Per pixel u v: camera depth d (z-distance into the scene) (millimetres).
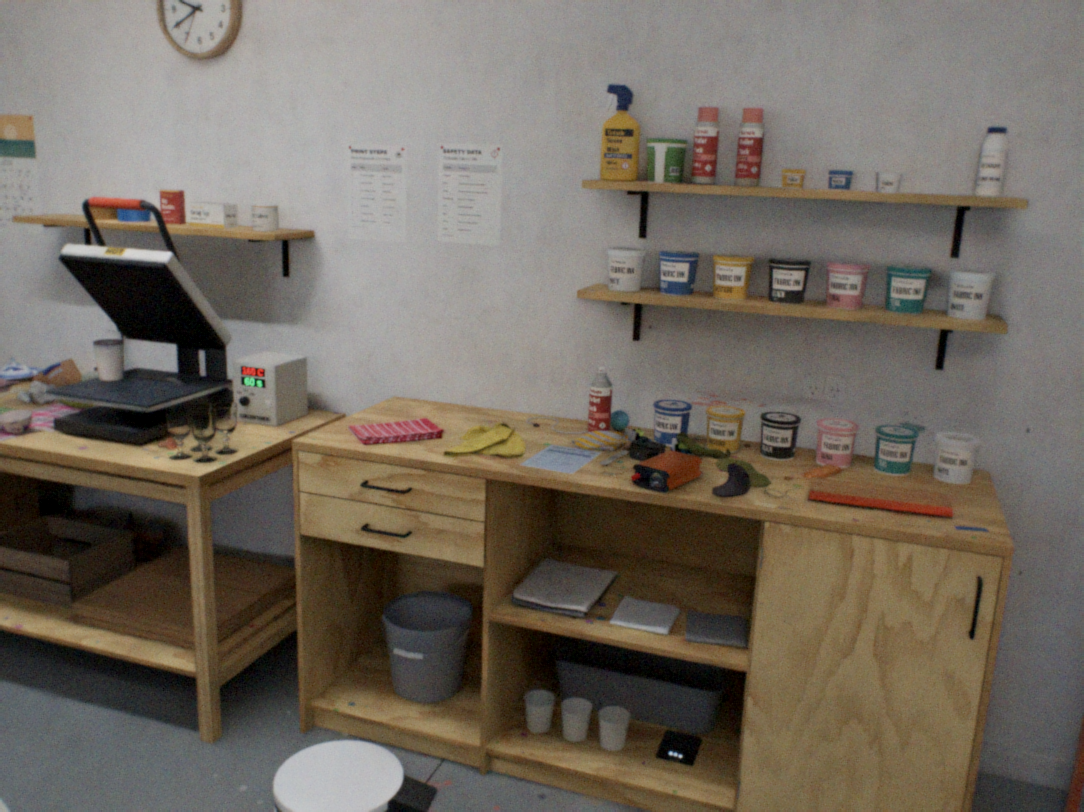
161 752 2712
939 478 2481
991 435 2575
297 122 3068
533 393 2997
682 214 2723
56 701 2941
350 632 3015
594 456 2570
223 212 3062
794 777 2331
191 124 3202
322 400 3263
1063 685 2652
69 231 3470
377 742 2797
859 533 2151
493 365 3022
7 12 3354
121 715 2882
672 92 2660
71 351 3589
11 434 2835
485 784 2627
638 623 2496
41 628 2933
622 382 2891
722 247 2706
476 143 2883
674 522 2895
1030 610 2639
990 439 2578
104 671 3120
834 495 2281
